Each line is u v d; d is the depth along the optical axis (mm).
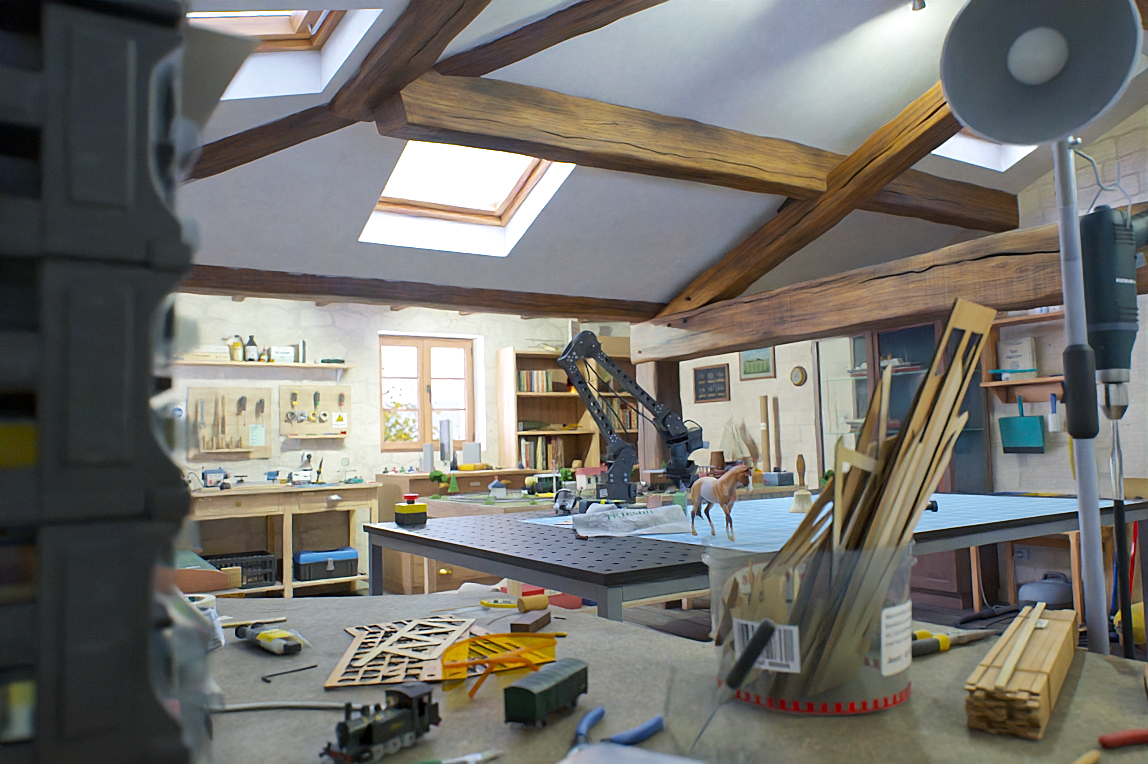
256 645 1103
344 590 6148
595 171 3850
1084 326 983
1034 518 2002
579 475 4527
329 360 6072
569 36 2974
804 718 756
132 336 338
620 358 7437
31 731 348
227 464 5784
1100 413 4594
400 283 4316
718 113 3669
